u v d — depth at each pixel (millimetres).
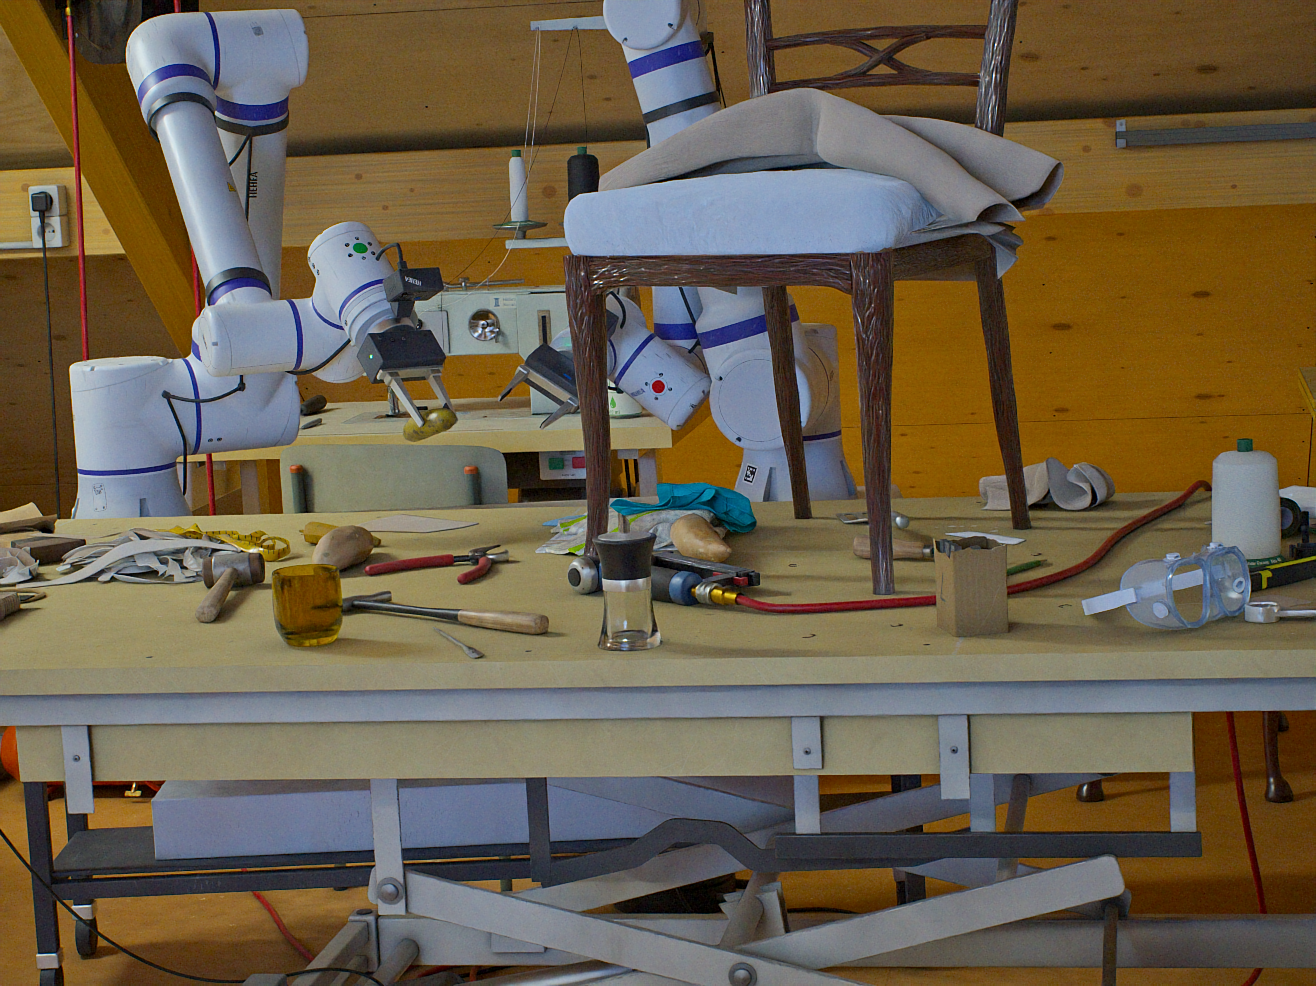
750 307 4292
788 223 3353
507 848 4558
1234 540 3415
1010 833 3345
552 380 4276
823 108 3580
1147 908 4799
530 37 5646
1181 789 3303
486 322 5433
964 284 6367
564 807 4572
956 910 3350
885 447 3363
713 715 3108
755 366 4290
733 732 3127
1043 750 3072
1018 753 3077
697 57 4295
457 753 3185
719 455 7149
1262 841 5166
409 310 3863
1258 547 3410
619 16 4263
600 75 5745
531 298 5411
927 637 3110
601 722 3151
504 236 5948
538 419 5376
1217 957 3920
